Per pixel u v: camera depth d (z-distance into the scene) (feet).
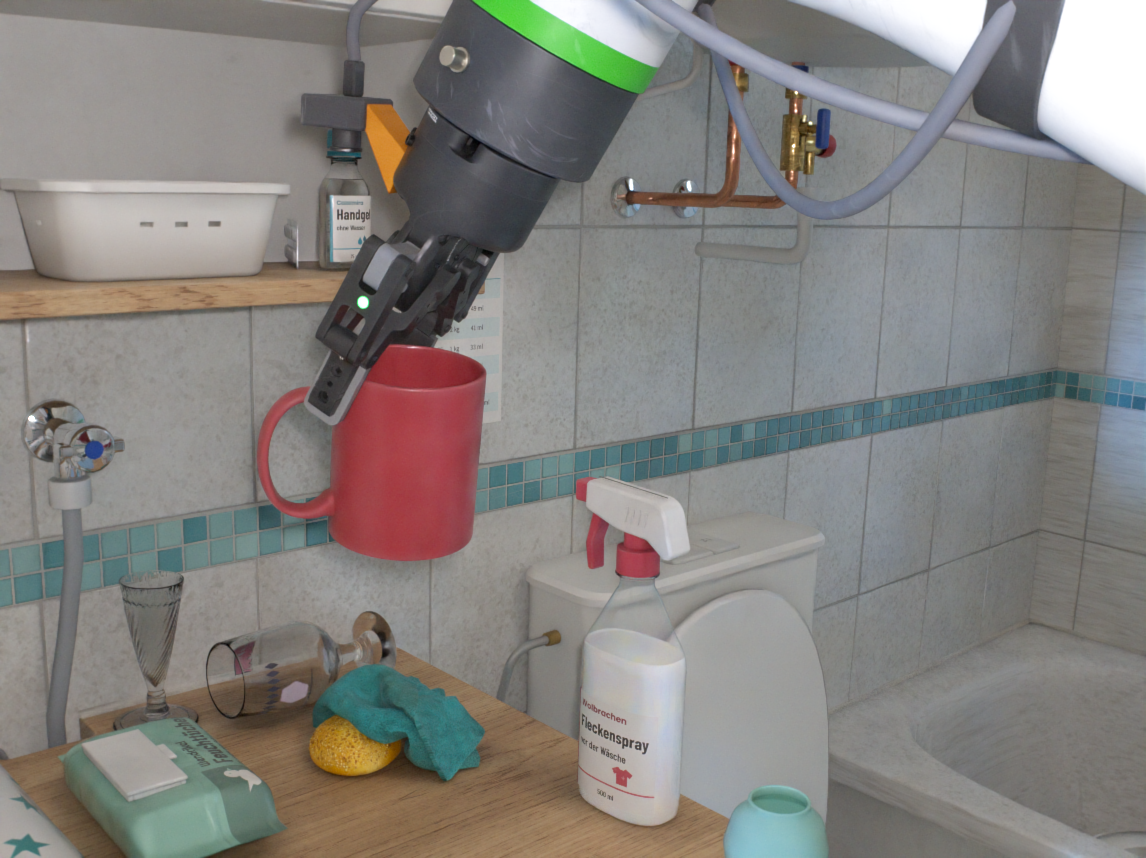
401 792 3.051
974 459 6.641
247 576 3.697
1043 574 7.371
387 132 1.991
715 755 4.551
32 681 3.292
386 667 3.245
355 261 1.863
